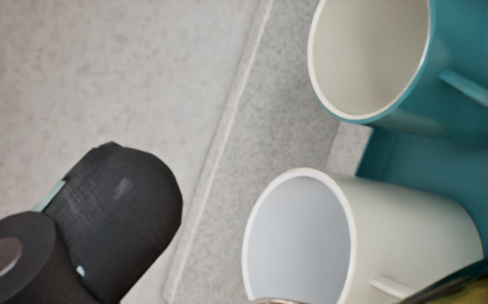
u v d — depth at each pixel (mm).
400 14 521
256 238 517
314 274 540
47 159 533
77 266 180
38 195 537
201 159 588
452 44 442
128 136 555
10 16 494
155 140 566
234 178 587
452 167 539
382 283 452
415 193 507
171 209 191
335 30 505
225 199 589
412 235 478
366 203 470
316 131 609
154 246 189
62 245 179
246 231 515
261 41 564
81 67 525
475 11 455
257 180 597
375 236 462
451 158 541
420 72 437
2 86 504
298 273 533
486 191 519
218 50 568
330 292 541
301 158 610
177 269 592
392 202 484
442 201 516
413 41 536
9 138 516
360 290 457
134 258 186
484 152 524
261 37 563
